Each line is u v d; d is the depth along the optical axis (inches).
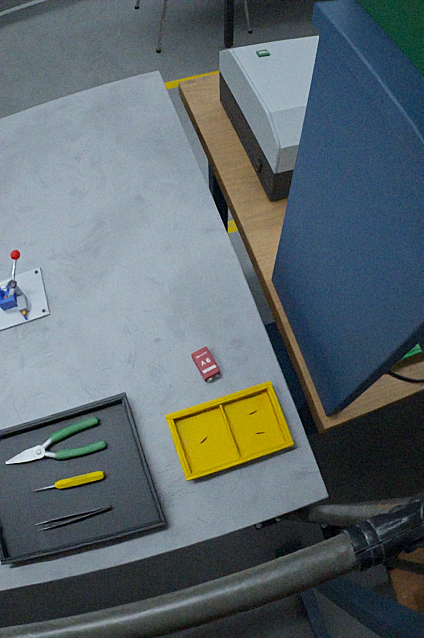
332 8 13.84
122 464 27.81
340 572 11.31
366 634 53.65
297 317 30.60
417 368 31.93
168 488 27.48
